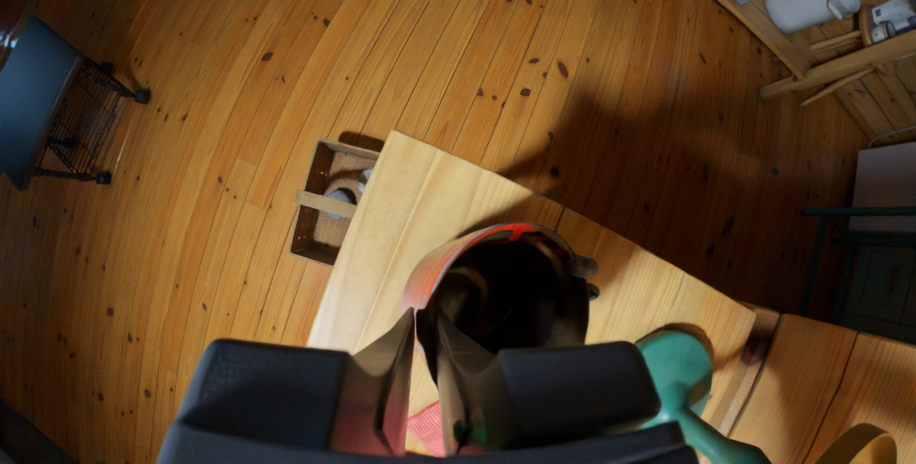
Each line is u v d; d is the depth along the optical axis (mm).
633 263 244
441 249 176
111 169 872
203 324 918
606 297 243
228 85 903
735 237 1048
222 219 916
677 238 1024
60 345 862
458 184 232
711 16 1020
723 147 1033
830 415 155
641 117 1001
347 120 937
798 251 1089
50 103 533
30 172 546
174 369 911
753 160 1049
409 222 231
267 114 917
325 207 654
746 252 1056
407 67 944
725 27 1029
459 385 66
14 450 827
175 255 905
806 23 691
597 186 995
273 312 936
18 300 834
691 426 185
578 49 979
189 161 902
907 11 503
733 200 1043
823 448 148
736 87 1036
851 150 1123
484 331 222
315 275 943
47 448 849
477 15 953
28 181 549
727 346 256
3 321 825
